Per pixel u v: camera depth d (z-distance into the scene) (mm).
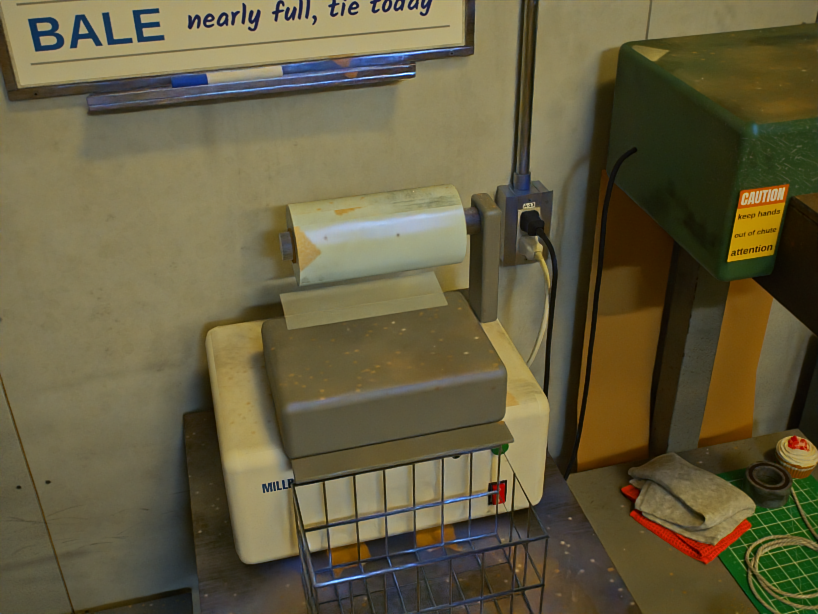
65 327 1304
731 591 1341
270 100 1210
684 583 1354
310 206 1134
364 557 1165
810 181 1038
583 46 1284
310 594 1021
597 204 1426
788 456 1513
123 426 1415
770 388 1742
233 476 1056
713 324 1460
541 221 1320
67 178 1195
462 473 1143
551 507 1232
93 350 1334
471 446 1042
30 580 1525
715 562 1386
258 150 1241
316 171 1278
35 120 1147
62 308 1288
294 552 1140
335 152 1271
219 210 1272
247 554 1123
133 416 1410
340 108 1240
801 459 1506
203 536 1199
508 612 1091
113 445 1428
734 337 1586
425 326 1117
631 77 1214
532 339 1532
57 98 1140
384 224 1130
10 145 1155
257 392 1143
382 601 1107
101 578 1562
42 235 1226
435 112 1278
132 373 1370
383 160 1296
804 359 1725
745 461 1570
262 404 1123
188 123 1198
